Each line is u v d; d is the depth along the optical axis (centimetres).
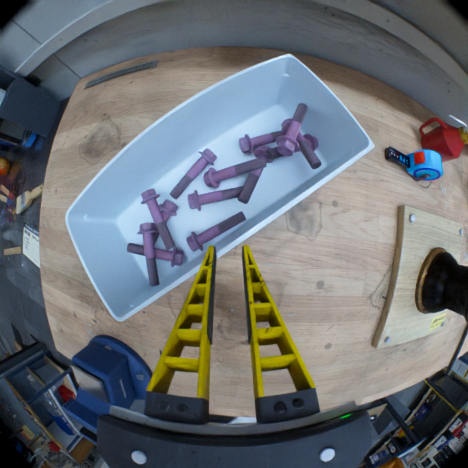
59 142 26.5
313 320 25.3
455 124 21.6
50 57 14.5
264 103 22.6
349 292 25.0
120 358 23.3
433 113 23.0
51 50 12.0
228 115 21.3
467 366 58.3
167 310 26.1
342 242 24.9
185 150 23.0
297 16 16.1
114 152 26.0
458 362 75.9
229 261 25.6
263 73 16.6
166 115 15.7
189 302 9.9
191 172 23.2
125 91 25.7
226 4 15.1
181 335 8.3
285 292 25.4
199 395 5.6
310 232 25.1
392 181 24.3
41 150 32.2
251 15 17.5
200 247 23.1
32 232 32.5
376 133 24.2
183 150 22.7
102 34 16.2
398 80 21.7
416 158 20.4
